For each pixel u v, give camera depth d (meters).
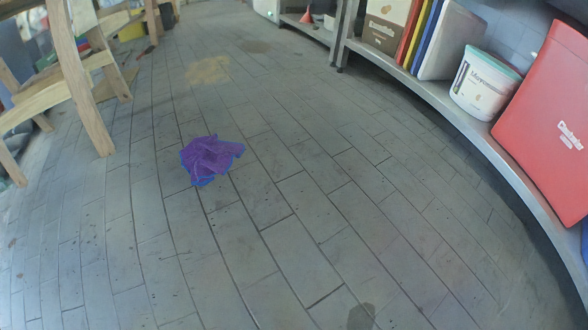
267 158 0.601
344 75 1.042
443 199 0.541
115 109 0.731
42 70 0.438
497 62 0.422
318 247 0.435
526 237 0.431
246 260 0.401
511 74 0.366
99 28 0.456
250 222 0.462
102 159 0.534
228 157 0.570
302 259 0.413
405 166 0.623
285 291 0.364
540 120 0.300
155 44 1.318
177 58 1.121
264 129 0.688
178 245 0.400
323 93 0.883
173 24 1.787
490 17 0.642
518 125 0.367
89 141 0.583
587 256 0.154
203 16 2.184
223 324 0.304
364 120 0.772
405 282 0.379
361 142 0.682
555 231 0.247
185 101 0.780
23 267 0.214
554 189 0.277
